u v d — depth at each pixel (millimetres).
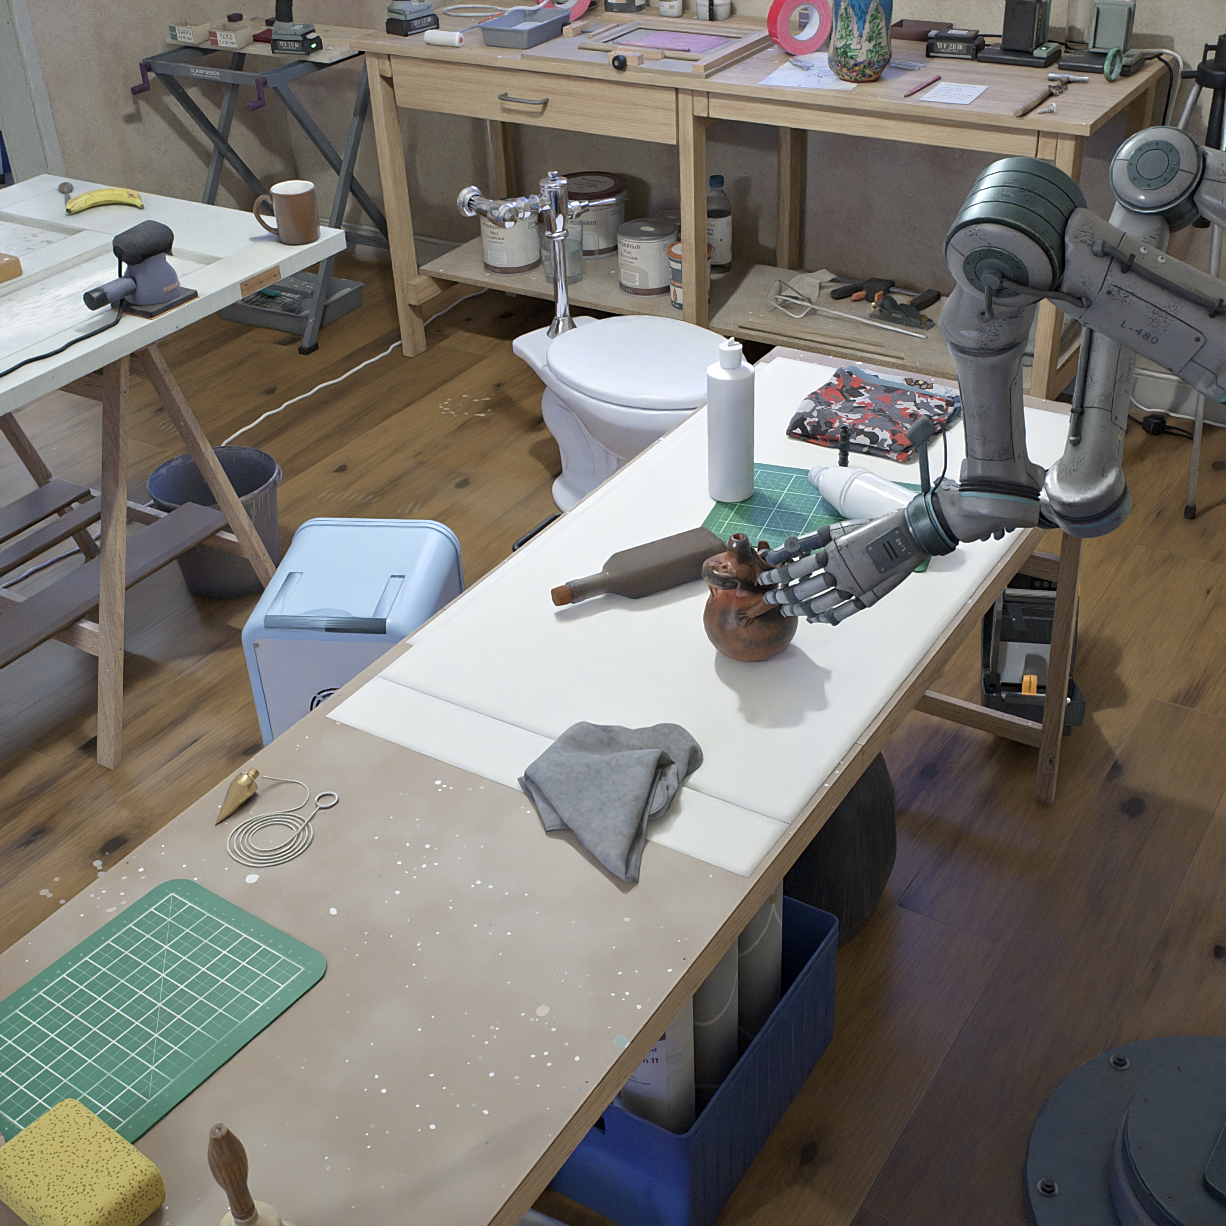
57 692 3089
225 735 2945
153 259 2554
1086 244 1180
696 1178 1903
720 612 1735
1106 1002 2298
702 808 1569
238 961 1416
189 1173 1228
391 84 4019
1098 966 2359
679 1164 1869
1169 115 3520
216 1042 1336
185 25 4403
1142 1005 2291
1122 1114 2073
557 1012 1351
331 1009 1366
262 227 2927
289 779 1638
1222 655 3018
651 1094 1905
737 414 2014
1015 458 1421
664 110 3567
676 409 3164
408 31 3935
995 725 2638
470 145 4679
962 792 2711
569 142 4482
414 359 4383
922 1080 2194
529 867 1508
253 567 3114
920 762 2785
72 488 3264
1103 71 3346
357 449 3927
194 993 1385
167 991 1389
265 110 4932
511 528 3557
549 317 4596
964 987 2335
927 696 2684
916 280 4105
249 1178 1222
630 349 3344
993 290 1217
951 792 2713
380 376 4296
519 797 1597
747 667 1770
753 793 1585
